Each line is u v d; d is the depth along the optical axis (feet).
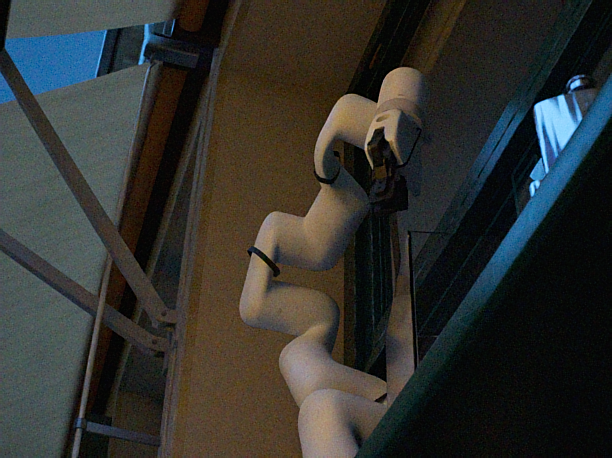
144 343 8.299
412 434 3.146
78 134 10.854
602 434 3.149
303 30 9.343
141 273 8.259
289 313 5.668
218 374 7.406
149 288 8.184
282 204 8.730
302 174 9.043
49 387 14.763
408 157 4.650
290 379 5.348
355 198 5.556
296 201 8.802
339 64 9.618
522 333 2.766
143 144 11.844
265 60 9.604
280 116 9.466
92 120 10.835
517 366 2.878
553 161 2.658
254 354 7.620
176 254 11.603
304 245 5.694
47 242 11.977
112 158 11.612
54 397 15.117
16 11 9.395
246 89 9.579
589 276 2.590
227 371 7.447
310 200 8.860
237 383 7.403
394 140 4.576
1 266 11.727
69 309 13.483
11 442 15.286
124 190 9.040
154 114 11.373
